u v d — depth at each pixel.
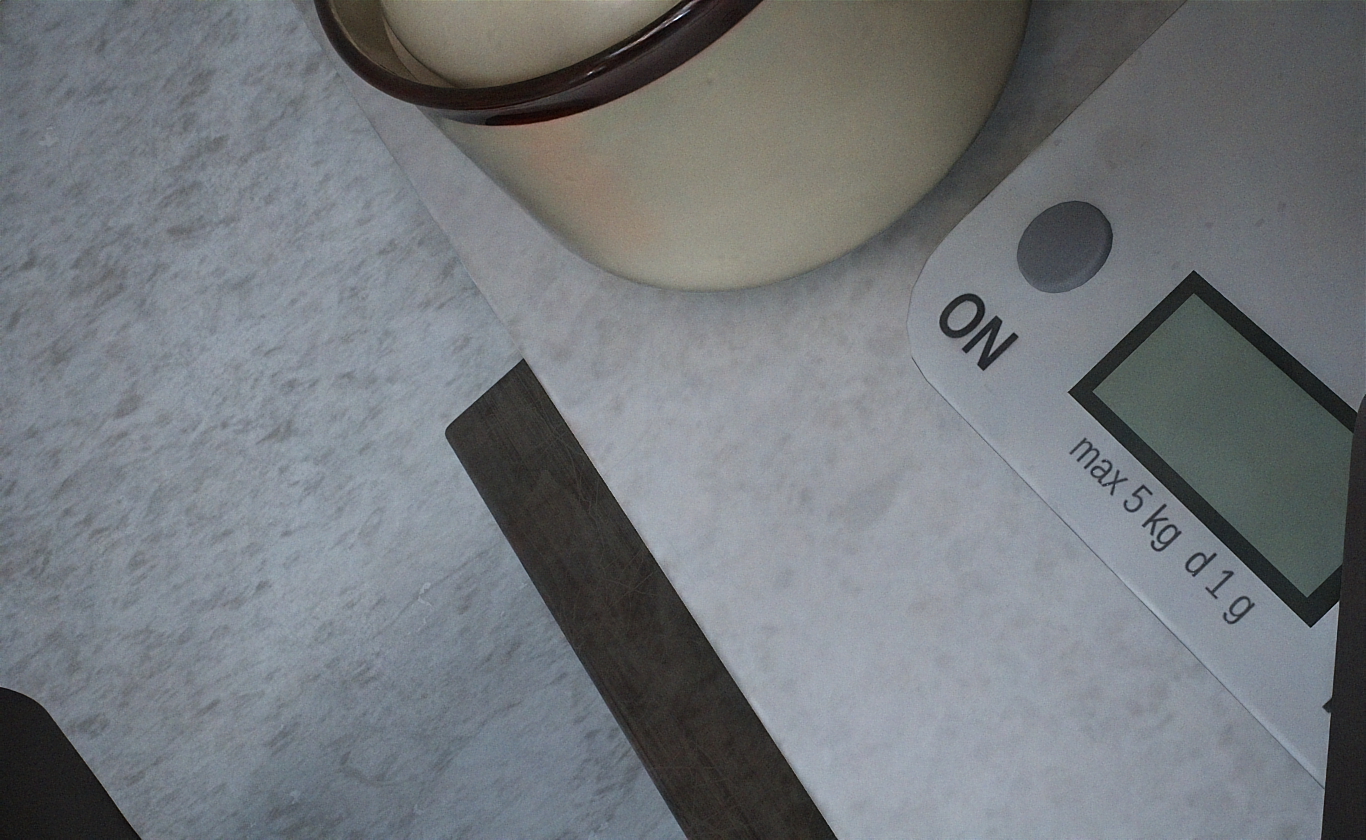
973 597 0.530
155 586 1.150
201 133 1.036
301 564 1.176
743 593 0.558
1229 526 0.485
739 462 0.574
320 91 1.047
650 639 0.600
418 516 1.188
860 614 0.541
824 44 0.528
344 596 1.197
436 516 1.192
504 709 1.277
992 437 0.520
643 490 0.584
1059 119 0.574
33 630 1.137
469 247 0.645
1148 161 0.532
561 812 1.333
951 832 0.508
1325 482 0.479
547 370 0.614
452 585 1.219
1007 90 0.585
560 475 0.635
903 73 0.542
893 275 0.577
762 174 0.543
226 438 1.122
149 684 1.179
